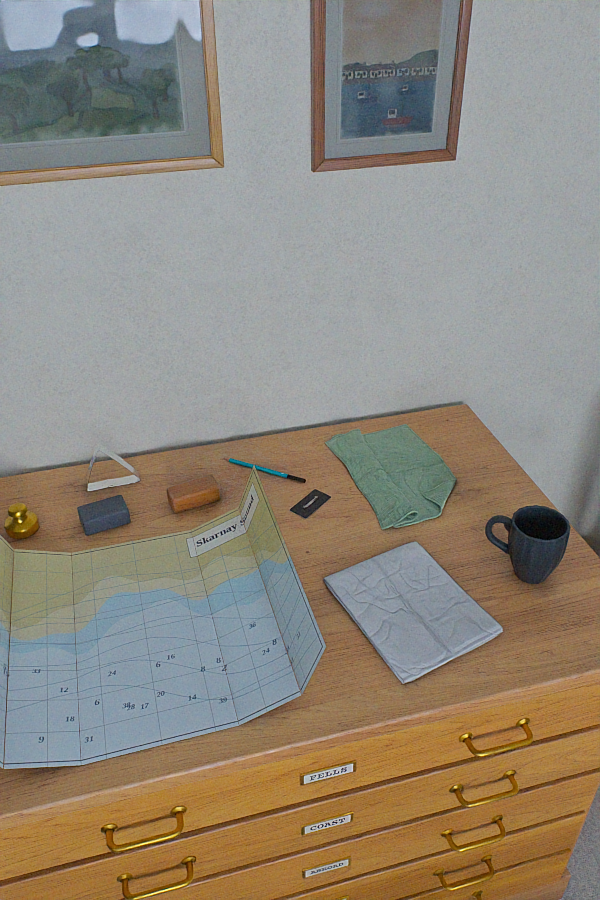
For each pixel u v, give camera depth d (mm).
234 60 1132
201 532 1261
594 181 1405
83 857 977
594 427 1773
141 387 1404
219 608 1120
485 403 1644
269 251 1317
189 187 1220
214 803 985
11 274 1225
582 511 1935
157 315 1331
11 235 1191
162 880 1062
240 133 1193
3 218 1174
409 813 1138
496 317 1522
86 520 1252
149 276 1287
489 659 1042
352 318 1437
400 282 1420
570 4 1212
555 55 1253
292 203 1279
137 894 1009
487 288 1477
